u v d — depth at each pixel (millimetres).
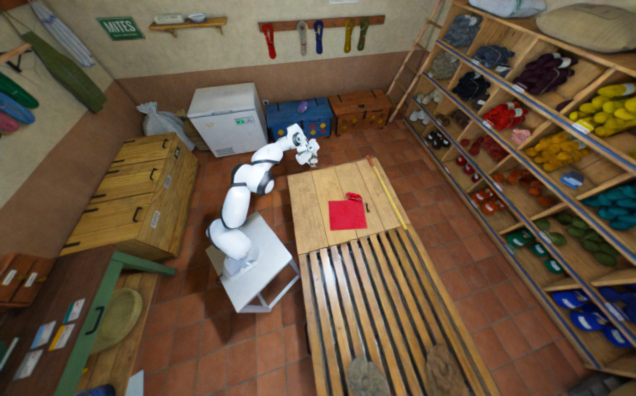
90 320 1102
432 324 1041
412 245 1325
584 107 1301
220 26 2113
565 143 1422
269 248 1237
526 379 1459
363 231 1351
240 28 2174
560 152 1488
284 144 1233
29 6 1556
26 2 1522
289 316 1663
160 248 1687
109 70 2153
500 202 2123
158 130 2371
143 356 1493
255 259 1167
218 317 1650
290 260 1216
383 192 1553
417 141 3062
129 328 1396
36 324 1022
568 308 1595
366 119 2956
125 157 1946
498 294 1796
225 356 1502
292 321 1643
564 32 1291
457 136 2389
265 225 1331
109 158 1997
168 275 1793
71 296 1101
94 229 1491
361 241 1308
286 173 2617
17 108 1225
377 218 1414
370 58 2859
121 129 2200
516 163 1942
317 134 2925
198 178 2535
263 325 1623
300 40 2350
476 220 2249
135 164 1893
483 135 2311
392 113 3508
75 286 1131
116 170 1841
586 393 1359
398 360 1073
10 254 1045
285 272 1873
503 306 1739
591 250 1530
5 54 1238
